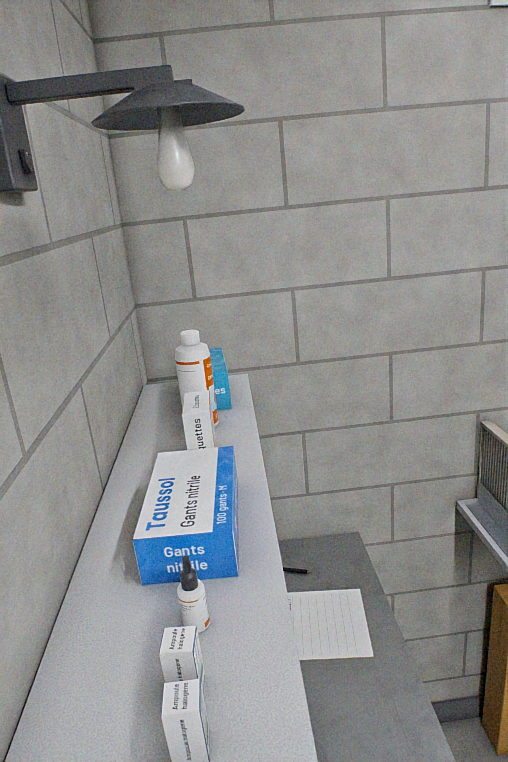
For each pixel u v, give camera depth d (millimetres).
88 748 443
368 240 1356
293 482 1564
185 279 1361
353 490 1584
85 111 1033
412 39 1215
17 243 615
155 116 642
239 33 1192
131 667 521
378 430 1526
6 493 516
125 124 634
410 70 1236
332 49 1213
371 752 935
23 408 582
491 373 1491
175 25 1180
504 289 1416
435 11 1198
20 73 680
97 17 1165
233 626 560
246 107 1242
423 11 1197
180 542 616
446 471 1582
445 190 1327
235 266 1358
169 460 793
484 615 1768
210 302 1383
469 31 1215
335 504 1596
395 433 1533
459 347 1461
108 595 624
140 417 1142
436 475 1584
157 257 1340
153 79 568
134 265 1343
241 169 1285
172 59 1201
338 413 1503
